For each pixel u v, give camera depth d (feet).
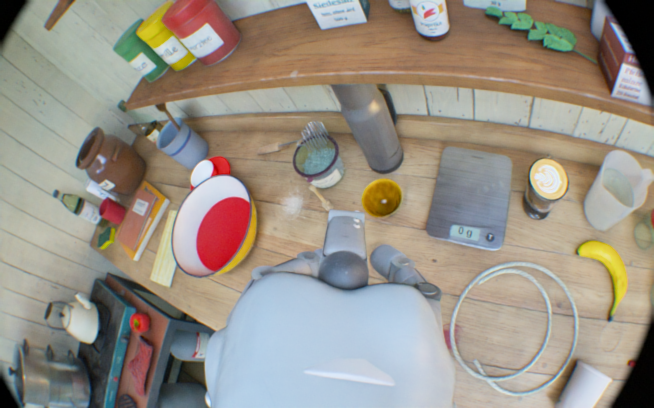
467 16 1.047
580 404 1.009
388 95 2.033
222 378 0.231
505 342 1.604
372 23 1.241
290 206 2.665
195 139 3.222
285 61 1.360
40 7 1.750
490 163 2.033
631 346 1.101
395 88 2.076
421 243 2.104
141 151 4.192
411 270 0.520
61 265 3.547
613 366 1.131
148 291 4.993
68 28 2.120
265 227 2.690
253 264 2.595
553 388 1.315
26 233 2.980
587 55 0.750
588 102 0.740
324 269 0.300
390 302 0.261
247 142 3.205
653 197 1.322
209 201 2.851
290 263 0.520
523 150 1.982
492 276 1.789
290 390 0.194
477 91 1.774
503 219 1.856
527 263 1.707
